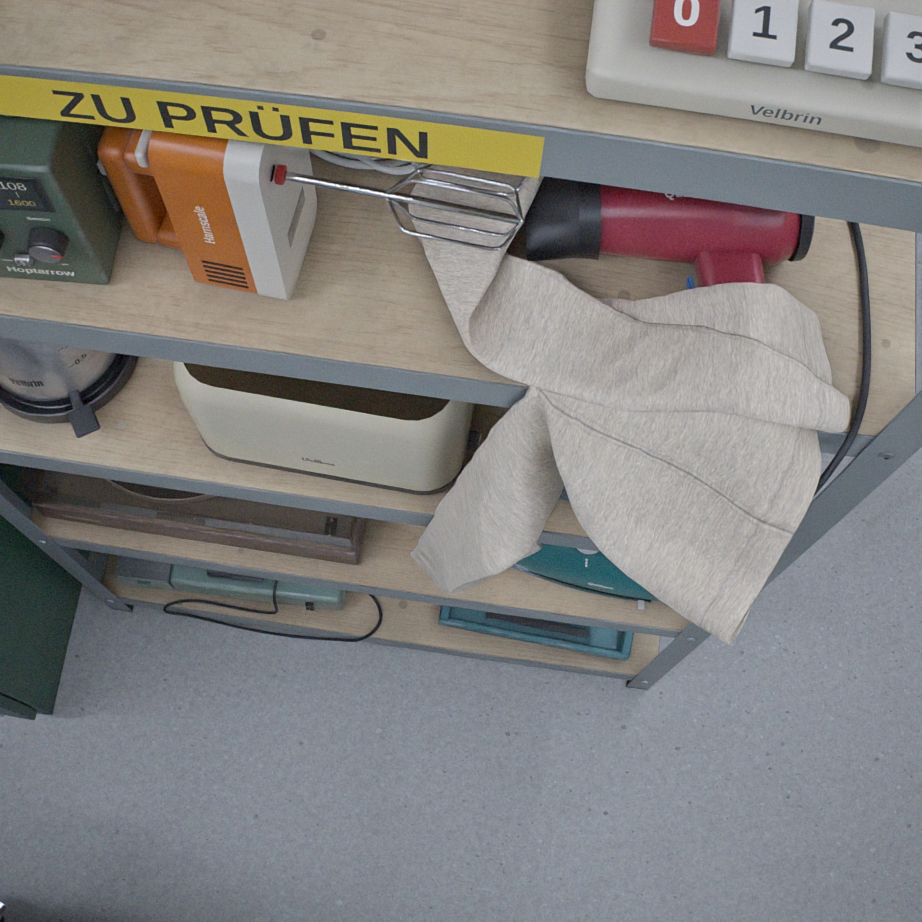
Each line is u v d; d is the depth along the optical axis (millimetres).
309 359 876
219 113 588
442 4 591
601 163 588
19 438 1231
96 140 819
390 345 878
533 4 592
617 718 1970
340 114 576
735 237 842
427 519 1222
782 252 852
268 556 1573
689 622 1550
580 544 1227
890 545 2073
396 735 1957
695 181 589
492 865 1889
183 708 1966
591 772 1940
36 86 585
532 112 570
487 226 863
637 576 936
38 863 1877
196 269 859
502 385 870
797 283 899
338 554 1515
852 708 1977
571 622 1583
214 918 1855
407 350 877
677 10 539
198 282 881
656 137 566
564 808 1921
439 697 1978
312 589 1862
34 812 1904
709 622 898
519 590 1562
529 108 571
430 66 578
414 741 1954
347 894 1871
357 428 1064
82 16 587
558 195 859
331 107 576
